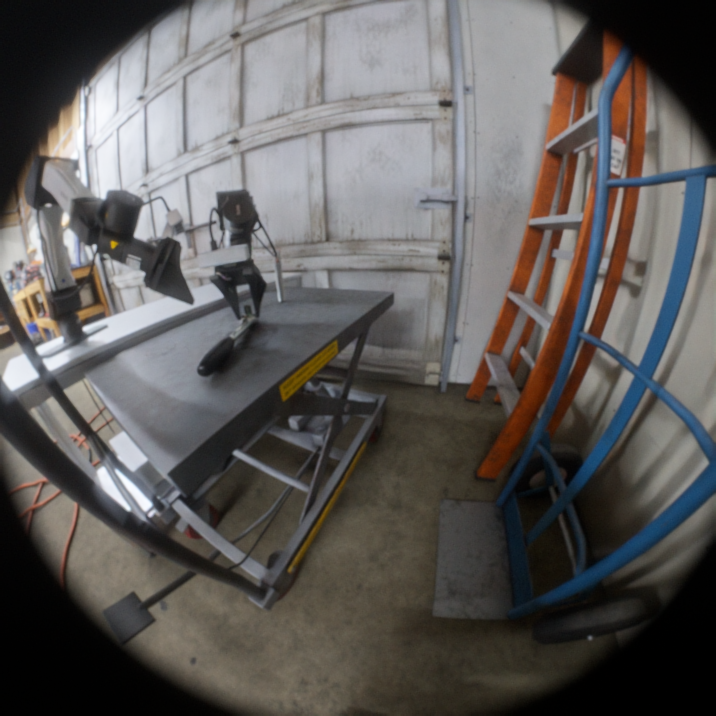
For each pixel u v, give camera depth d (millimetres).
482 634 328
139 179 1126
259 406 273
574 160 573
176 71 753
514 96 655
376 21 579
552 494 538
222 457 221
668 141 243
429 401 1189
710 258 221
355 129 852
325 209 1038
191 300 383
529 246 772
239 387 287
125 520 130
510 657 265
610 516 418
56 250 282
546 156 602
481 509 646
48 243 259
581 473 332
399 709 201
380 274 1128
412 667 282
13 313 164
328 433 574
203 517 526
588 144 472
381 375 1354
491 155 805
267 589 329
